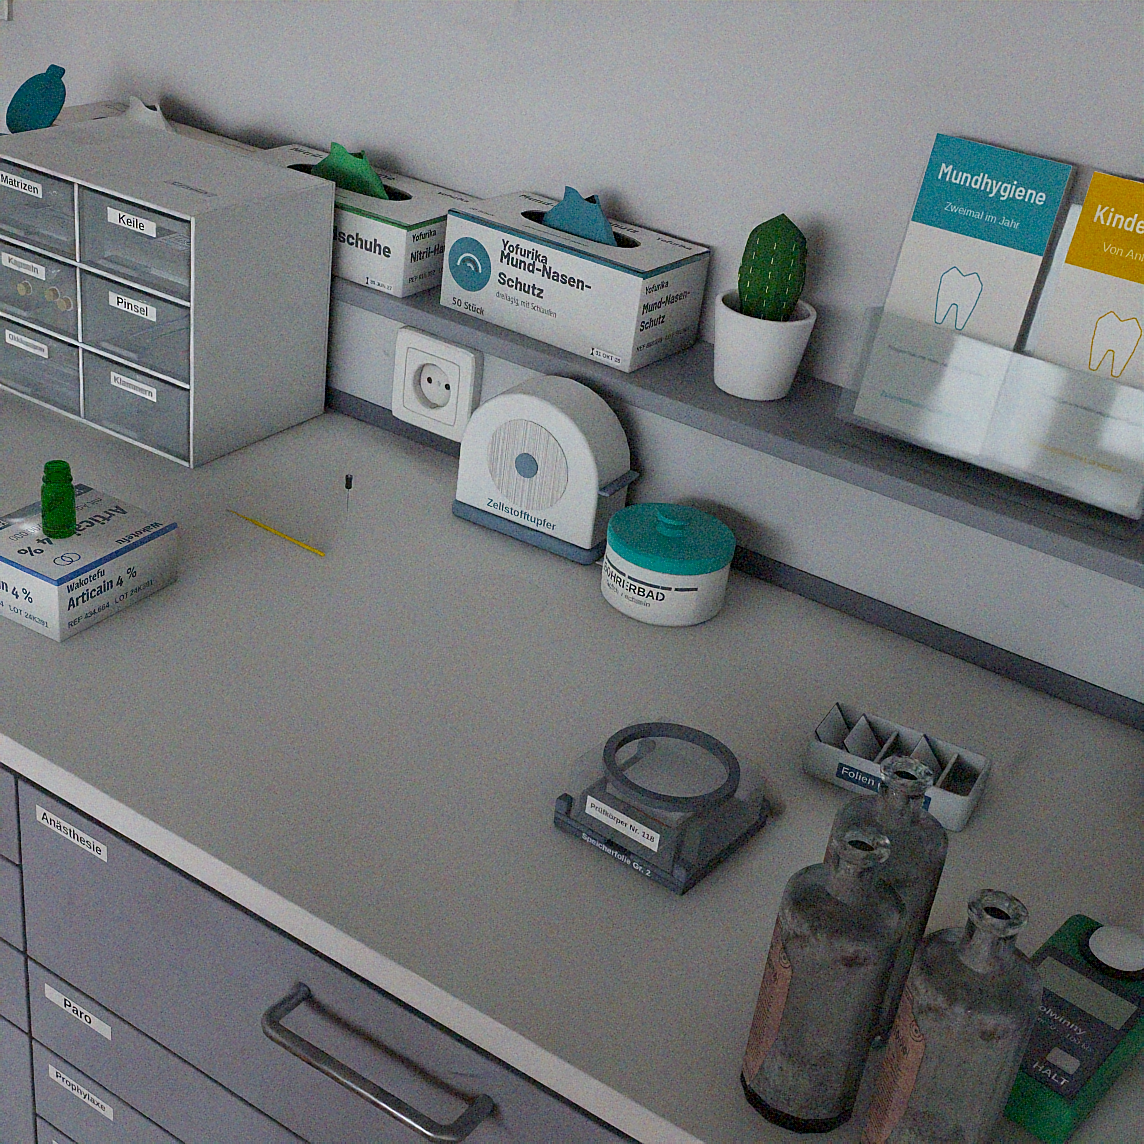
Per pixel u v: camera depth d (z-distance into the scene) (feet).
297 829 2.945
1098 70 3.593
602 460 3.898
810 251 4.131
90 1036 3.434
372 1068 2.914
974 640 3.758
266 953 2.973
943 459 3.845
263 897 2.807
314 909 2.760
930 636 3.819
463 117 4.581
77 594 3.392
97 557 3.433
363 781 3.098
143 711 3.215
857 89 3.915
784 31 3.966
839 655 3.746
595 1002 2.643
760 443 3.883
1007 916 2.203
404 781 3.113
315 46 4.787
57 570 3.365
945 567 3.742
